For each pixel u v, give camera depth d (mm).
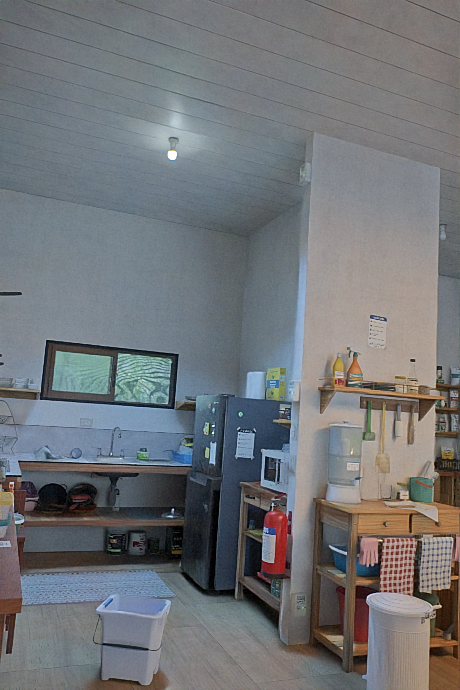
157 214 5534
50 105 3665
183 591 4246
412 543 3186
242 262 5978
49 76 3344
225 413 4336
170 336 5602
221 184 4722
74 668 2869
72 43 3027
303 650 3292
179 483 5495
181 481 5504
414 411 3844
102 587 4180
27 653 3006
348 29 2779
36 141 4177
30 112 3770
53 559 4744
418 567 3227
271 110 3549
